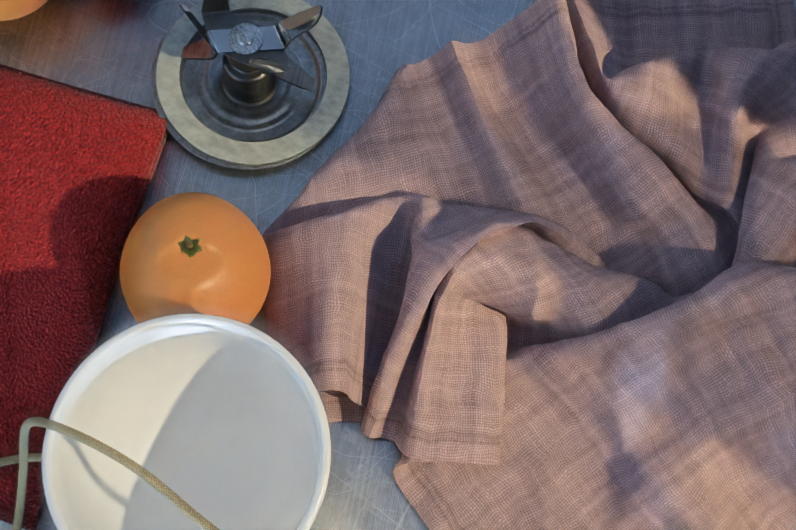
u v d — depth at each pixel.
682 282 0.422
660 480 0.396
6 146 0.433
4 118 0.436
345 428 0.418
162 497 0.401
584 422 0.412
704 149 0.431
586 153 0.428
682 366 0.401
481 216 0.418
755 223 0.414
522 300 0.400
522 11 0.457
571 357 0.401
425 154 0.439
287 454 0.400
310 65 0.451
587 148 0.426
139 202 0.433
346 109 0.447
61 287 0.419
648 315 0.393
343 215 0.417
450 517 0.408
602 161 0.423
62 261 0.421
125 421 0.394
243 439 0.407
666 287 0.424
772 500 0.408
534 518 0.409
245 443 0.407
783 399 0.395
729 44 0.452
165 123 0.438
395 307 0.423
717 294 0.389
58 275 0.420
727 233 0.431
